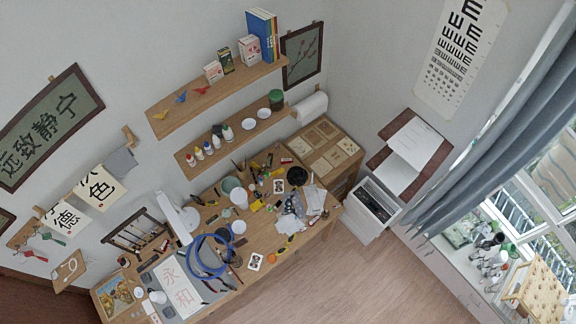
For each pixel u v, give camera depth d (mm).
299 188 1474
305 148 1662
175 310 1105
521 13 453
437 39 795
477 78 745
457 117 931
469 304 1503
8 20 285
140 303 1108
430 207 1422
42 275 836
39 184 633
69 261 926
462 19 651
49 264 851
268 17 792
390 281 1836
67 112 596
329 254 1985
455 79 835
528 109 555
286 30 1062
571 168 572
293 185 1469
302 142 1686
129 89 748
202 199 1447
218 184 1496
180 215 1375
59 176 700
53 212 669
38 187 635
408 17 838
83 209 886
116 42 597
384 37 1008
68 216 740
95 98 648
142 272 1206
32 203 637
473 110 839
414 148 1025
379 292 1796
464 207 1130
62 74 503
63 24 423
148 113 849
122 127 824
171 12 664
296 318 1721
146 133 932
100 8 482
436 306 1676
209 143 1147
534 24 435
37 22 356
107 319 1117
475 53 691
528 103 580
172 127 810
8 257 608
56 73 495
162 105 865
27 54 383
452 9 658
